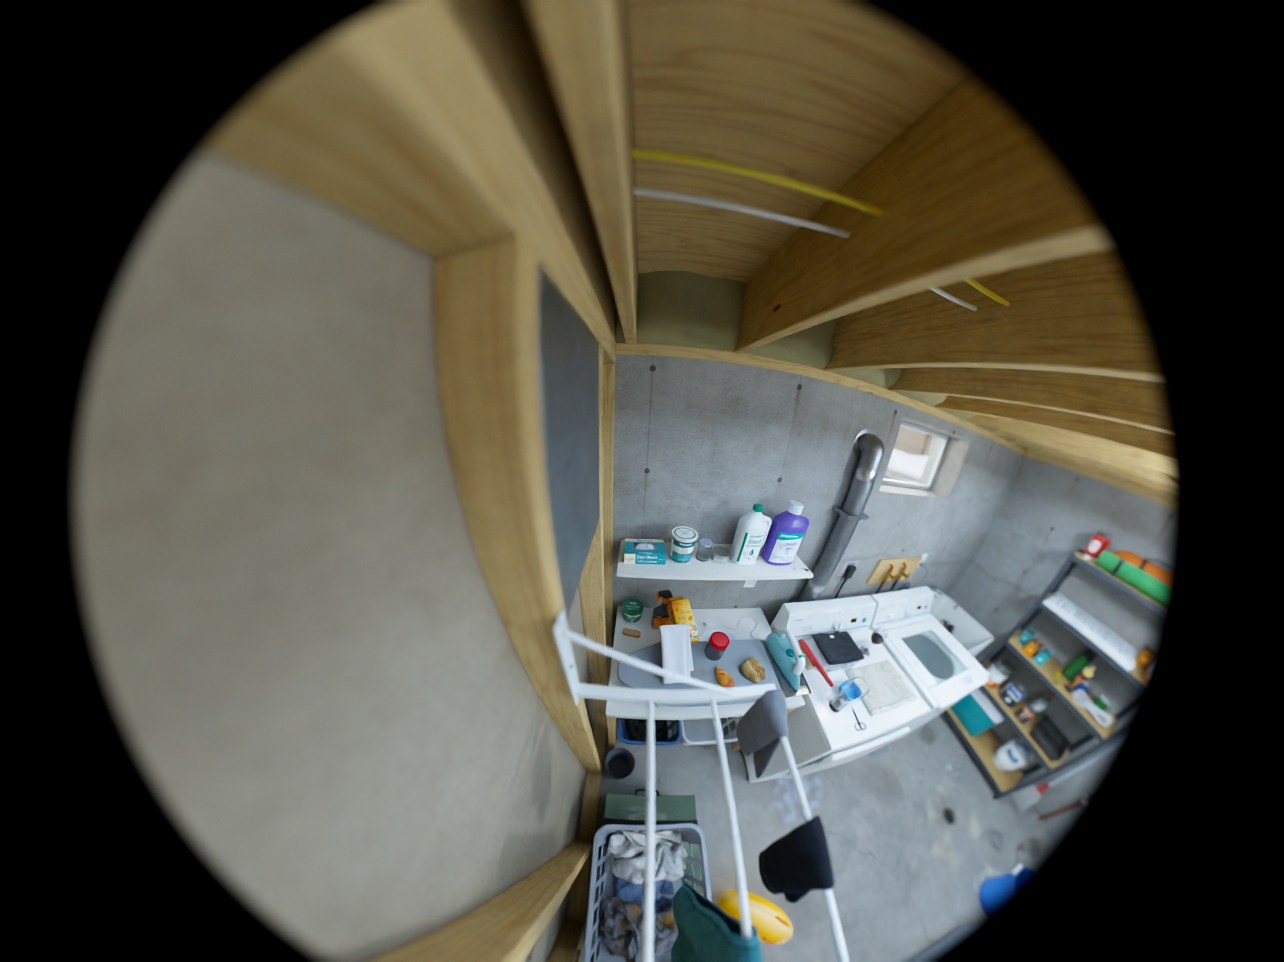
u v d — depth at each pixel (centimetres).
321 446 8.2
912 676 64.2
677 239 41.9
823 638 91.9
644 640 109.5
